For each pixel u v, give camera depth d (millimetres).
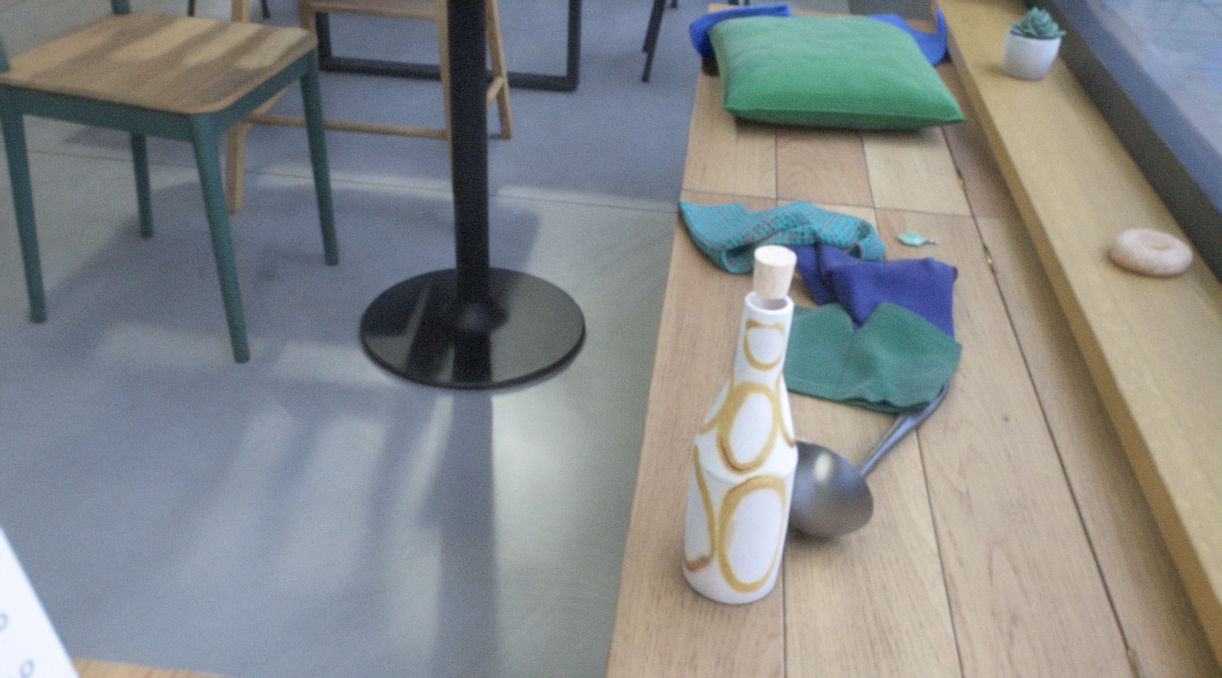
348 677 1328
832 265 1212
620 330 2012
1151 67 1847
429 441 1716
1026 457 1017
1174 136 1415
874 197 1479
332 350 1916
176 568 1466
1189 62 3504
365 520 1560
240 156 2292
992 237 1394
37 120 2701
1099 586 881
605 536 1554
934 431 1045
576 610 1435
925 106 1608
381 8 2543
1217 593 808
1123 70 1631
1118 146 1533
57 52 1775
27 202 1813
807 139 1640
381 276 2138
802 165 1558
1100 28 1808
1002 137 1543
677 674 787
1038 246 1321
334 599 1432
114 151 2569
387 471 1651
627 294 2122
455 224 1867
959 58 1869
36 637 308
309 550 1505
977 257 1347
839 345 1152
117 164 2510
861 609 848
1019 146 1516
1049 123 1595
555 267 2199
